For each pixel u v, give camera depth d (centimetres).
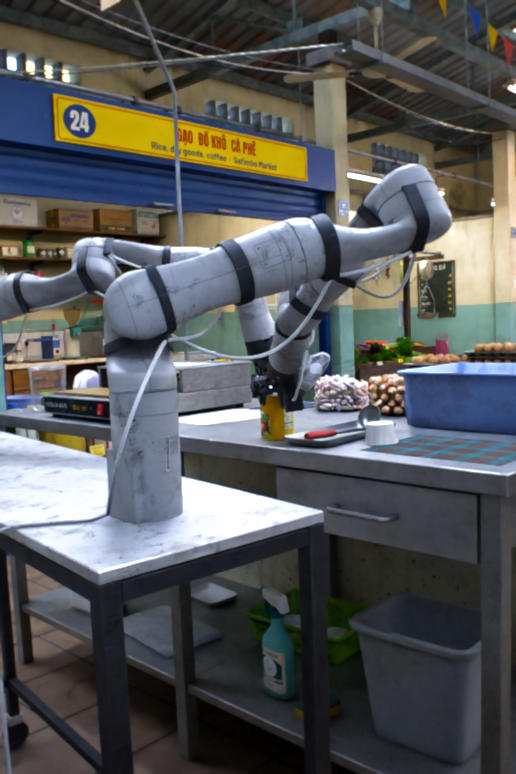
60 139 424.8
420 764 150.1
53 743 200.9
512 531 136.3
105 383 241.3
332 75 544.3
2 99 399.1
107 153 450.5
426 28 580.2
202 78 727.6
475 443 149.3
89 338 709.0
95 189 460.6
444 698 147.2
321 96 619.1
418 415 173.3
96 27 722.9
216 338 743.1
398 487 137.3
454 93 445.1
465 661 143.6
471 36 905.7
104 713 79.5
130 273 93.6
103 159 460.8
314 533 97.6
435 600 169.3
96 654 79.6
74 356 688.1
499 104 484.2
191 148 498.0
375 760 152.4
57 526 96.0
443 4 517.9
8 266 681.4
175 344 788.2
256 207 566.7
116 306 92.3
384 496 139.7
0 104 398.4
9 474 132.1
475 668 146.7
